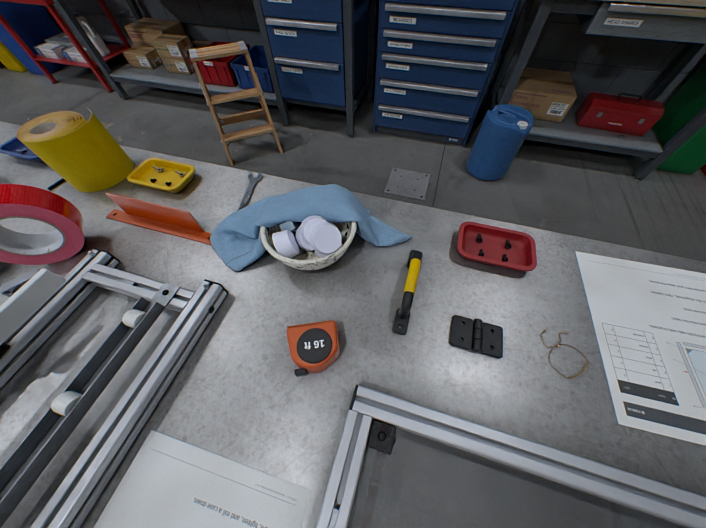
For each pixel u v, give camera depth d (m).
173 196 0.557
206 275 0.451
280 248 0.407
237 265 0.448
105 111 2.400
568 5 1.286
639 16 1.236
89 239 0.496
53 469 0.309
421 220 0.514
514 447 0.298
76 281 0.412
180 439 0.323
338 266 0.458
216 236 0.477
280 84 1.944
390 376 0.360
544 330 0.390
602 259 0.460
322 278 0.445
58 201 0.430
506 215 1.661
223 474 0.304
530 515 0.283
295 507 0.288
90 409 0.342
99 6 2.557
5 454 0.317
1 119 2.342
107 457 0.292
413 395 0.347
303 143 2.101
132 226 0.513
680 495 0.268
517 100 1.808
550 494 0.292
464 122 1.891
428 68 1.693
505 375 0.360
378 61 1.758
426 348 0.380
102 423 0.333
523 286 0.433
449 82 1.721
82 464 0.286
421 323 0.401
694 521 0.257
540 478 0.300
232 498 0.293
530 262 0.437
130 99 2.516
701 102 1.656
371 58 2.169
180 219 0.483
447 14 1.442
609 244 0.478
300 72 1.833
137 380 0.332
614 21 1.268
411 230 0.500
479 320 0.389
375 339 0.388
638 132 1.726
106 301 0.426
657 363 0.366
